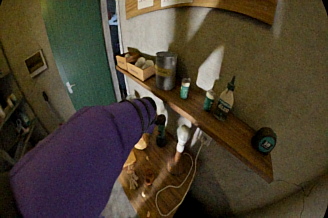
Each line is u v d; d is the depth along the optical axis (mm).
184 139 347
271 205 202
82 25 781
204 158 515
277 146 174
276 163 182
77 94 1060
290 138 129
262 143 165
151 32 448
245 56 200
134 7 430
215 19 223
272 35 115
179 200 394
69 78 887
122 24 616
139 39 543
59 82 904
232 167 371
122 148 83
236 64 232
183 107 314
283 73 119
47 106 808
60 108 1019
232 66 245
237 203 402
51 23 449
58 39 594
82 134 53
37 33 405
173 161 508
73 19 653
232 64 243
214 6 196
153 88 395
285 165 148
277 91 147
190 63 367
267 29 120
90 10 775
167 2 295
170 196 409
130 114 127
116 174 76
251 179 293
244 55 201
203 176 587
